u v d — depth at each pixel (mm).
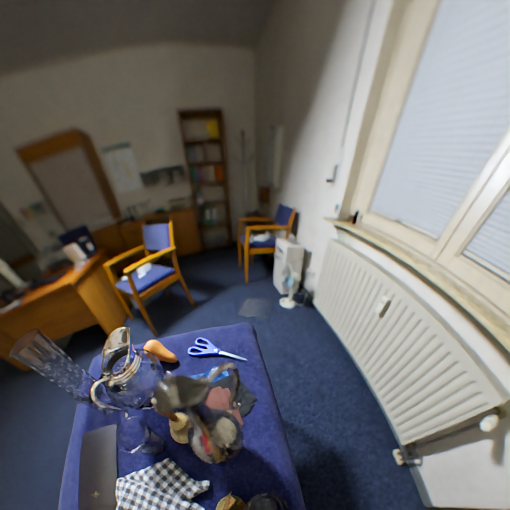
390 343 834
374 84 322
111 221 1617
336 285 1131
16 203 1070
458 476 594
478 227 347
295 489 370
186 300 1812
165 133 1161
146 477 341
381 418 1107
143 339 1516
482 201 298
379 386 997
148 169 1444
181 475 368
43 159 813
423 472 820
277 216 1578
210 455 279
